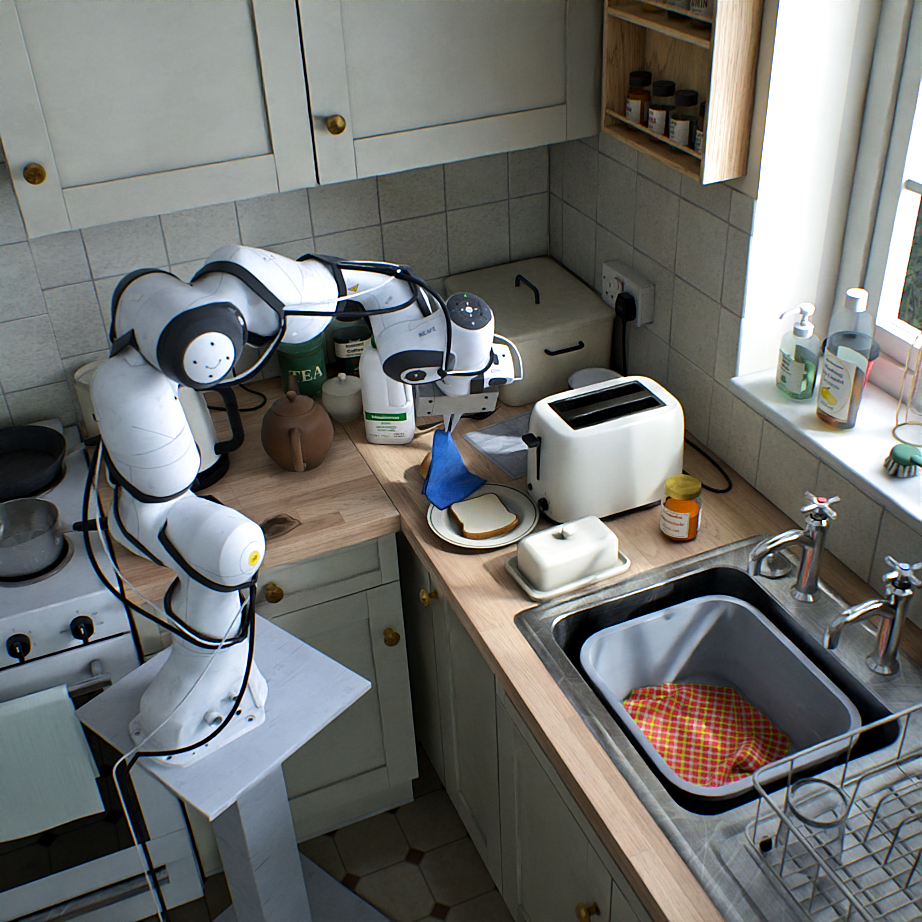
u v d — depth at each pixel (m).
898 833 1.295
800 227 1.862
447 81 1.953
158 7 1.708
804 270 1.915
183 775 1.635
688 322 2.078
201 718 1.659
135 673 1.822
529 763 1.787
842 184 1.851
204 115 1.818
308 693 1.765
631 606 1.798
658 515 1.958
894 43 1.690
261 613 2.039
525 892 2.044
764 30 1.675
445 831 2.507
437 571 1.860
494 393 1.798
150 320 1.349
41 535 1.853
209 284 1.396
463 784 2.283
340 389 2.237
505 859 2.087
